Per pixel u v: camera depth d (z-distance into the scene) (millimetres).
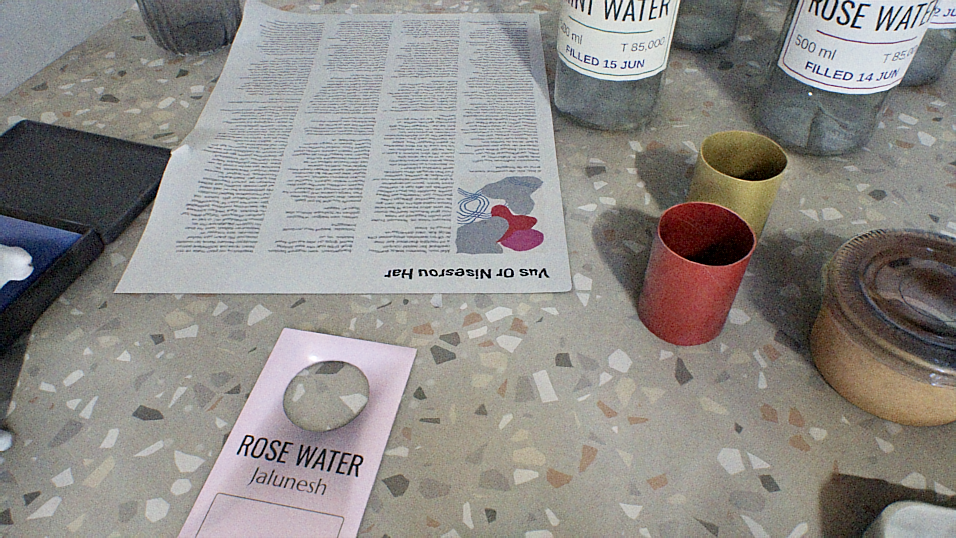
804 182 387
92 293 334
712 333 307
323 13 528
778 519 255
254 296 332
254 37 497
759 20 514
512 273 340
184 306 328
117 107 443
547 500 261
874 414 283
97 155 404
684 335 305
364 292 332
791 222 365
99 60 482
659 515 257
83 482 268
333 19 519
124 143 405
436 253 350
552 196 378
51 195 379
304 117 431
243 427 281
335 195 382
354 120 429
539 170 395
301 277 339
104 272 344
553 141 414
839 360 283
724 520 255
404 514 257
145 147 402
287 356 305
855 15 341
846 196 378
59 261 327
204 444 278
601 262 346
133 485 267
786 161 320
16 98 450
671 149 409
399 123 427
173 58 484
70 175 391
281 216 370
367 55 483
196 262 347
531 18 519
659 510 258
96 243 346
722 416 285
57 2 597
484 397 292
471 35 502
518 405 289
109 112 439
